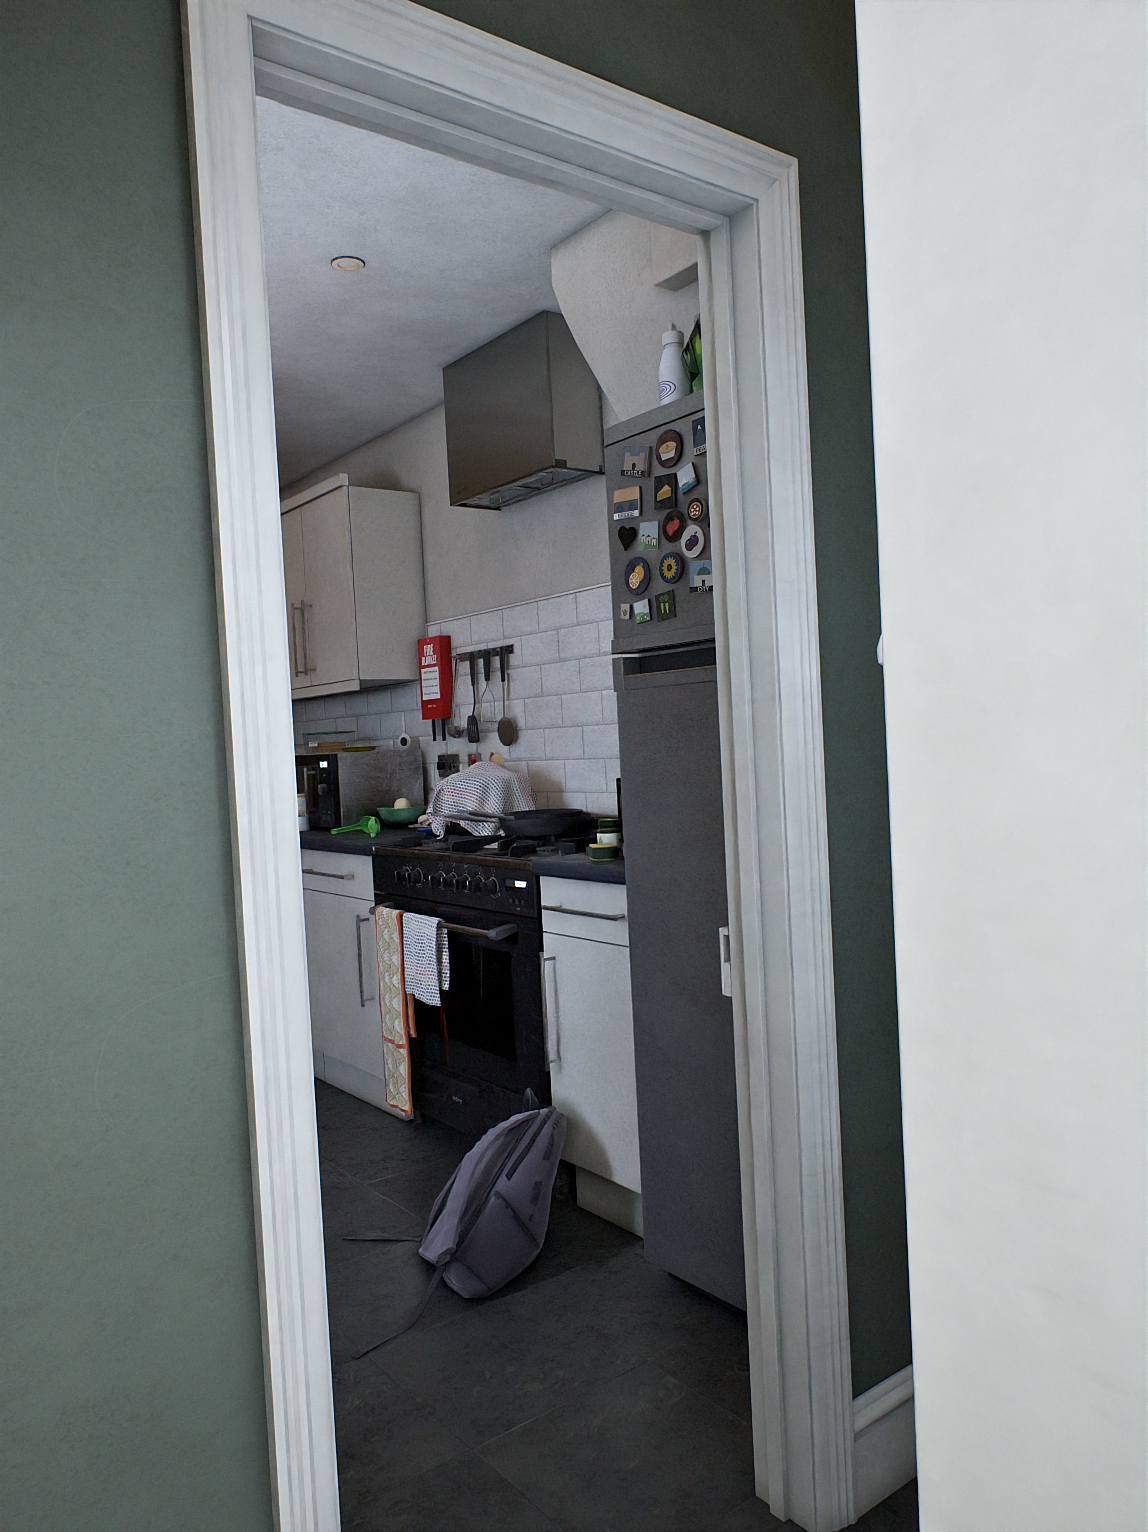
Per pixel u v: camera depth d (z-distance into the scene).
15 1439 1.014
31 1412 1.022
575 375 3.380
